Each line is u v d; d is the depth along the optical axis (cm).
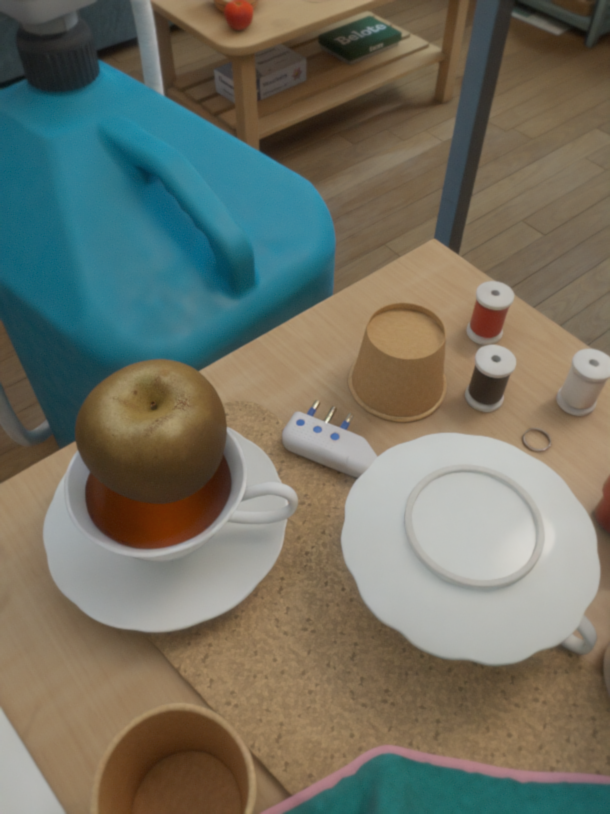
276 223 97.7
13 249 91.1
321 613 42.7
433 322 51.1
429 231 182.1
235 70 167.1
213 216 87.4
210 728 35.0
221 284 91.7
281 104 192.2
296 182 100.8
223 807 36.2
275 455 49.7
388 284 61.0
